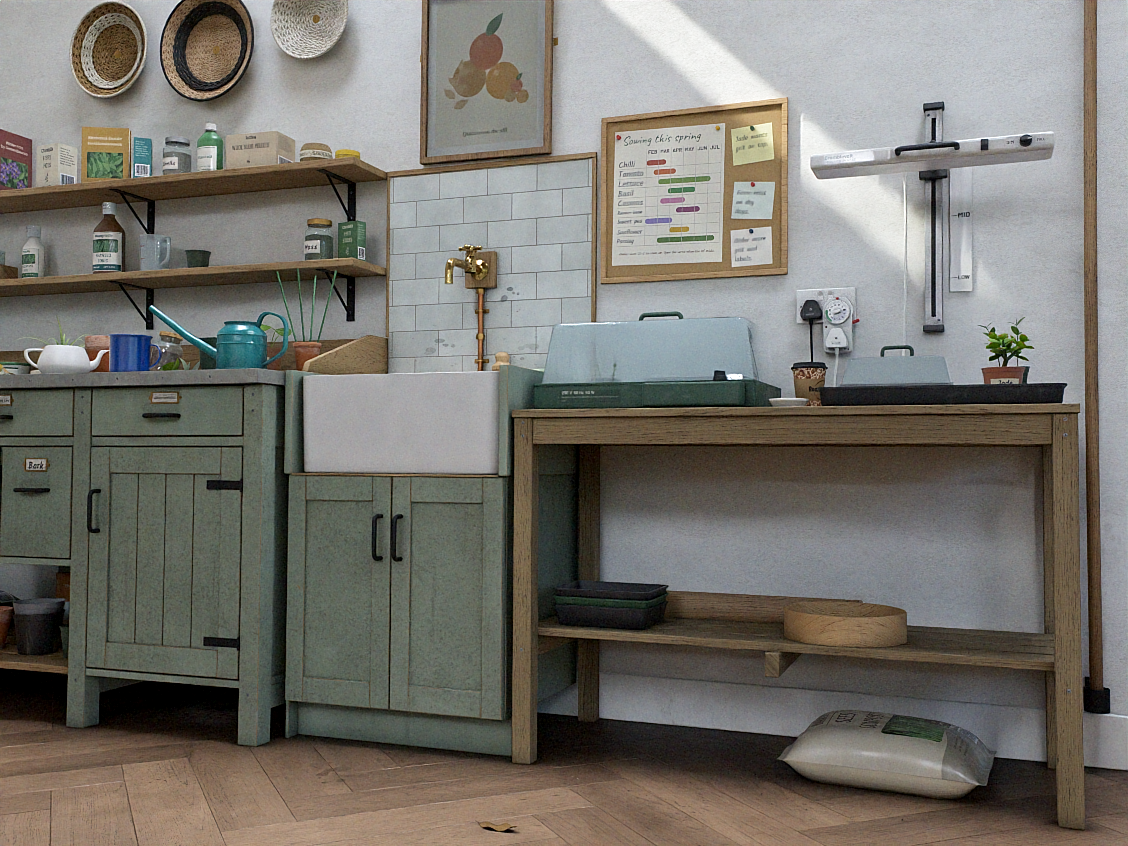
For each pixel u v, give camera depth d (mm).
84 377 2864
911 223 2754
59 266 3710
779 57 2883
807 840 2047
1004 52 2693
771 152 2874
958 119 2724
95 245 3479
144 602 2820
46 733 2818
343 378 2735
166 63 3522
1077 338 2615
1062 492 2158
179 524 2791
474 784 2378
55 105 3736
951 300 2715
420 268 3222
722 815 2184
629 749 2669
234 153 3292
